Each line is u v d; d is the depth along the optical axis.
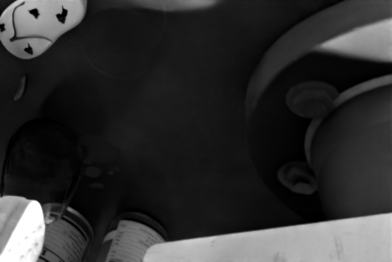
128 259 0.338
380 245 0.123
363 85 0.202
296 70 0.217
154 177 0.362
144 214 0.387
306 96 0.212
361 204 0.156
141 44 0.306
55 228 0.417
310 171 0.235
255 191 0.316
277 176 0.252
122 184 0.386
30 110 0.402
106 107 0.352
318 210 0.249
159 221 0.385
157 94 0.320
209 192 0.339
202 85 0.297
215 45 0.278
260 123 0.241
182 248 0.178
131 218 0.379
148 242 0.354
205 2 0.268
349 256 0.127
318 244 0.137
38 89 0.383
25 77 0.379
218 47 0.277
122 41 0.313
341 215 0.166
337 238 0.134
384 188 0.151
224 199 0.335
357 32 0.195
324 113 0.212
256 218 0.328
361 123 0.186
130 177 0.377
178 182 0.351
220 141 0.311
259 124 0.242
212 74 0.289
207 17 0.272
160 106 0.323
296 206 0.255
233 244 0.161
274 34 0.255
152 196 0.374
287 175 0.242
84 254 0.419
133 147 0.358
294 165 0.241
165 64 0.304
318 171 0.204
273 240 0.150
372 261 0.121
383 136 0.170
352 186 0.167
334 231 0.137
